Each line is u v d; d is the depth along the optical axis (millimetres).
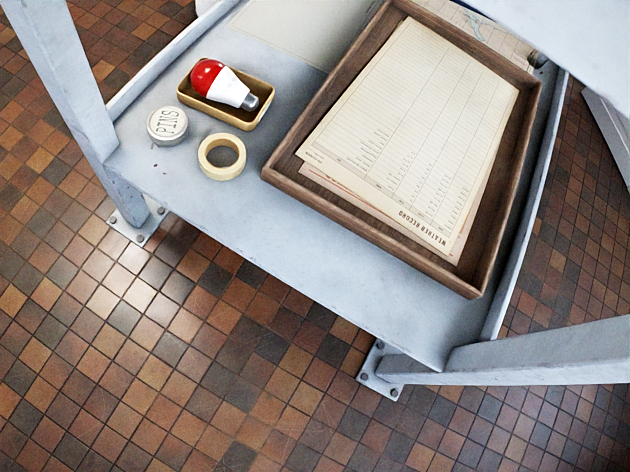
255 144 603
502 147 691
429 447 781
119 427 685
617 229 1091
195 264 820
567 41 125
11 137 826
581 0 111
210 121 602
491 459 794
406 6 754
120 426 686
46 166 822
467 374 488
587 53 124
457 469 774
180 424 711
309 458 734
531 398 859
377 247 586
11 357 681
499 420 827
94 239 794
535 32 129
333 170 601
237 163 567
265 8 705
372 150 626
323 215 586
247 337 792
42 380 681
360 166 612
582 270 1009
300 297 840
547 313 942
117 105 555
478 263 601
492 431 816
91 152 526
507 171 674
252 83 625
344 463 742
